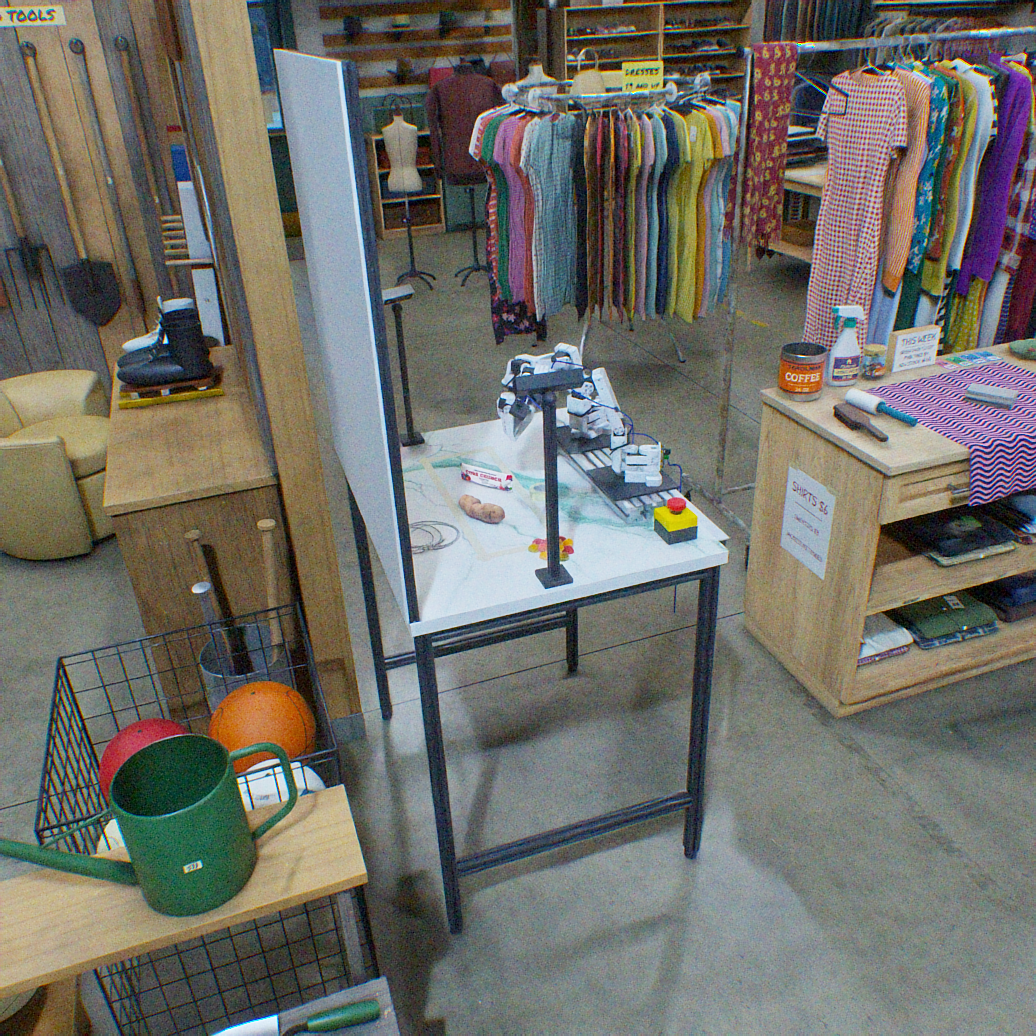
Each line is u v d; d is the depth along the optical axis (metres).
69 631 3.317
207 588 2.098
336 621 2.543
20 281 4.203
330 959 2.109
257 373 2.187
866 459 2.324
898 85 2.876
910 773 2.519
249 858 1.375
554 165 4.669
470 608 1.730
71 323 4.355
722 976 2.025
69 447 3.674
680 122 4.429
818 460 2.540
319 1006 1.455
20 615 3.424
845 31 8.415
